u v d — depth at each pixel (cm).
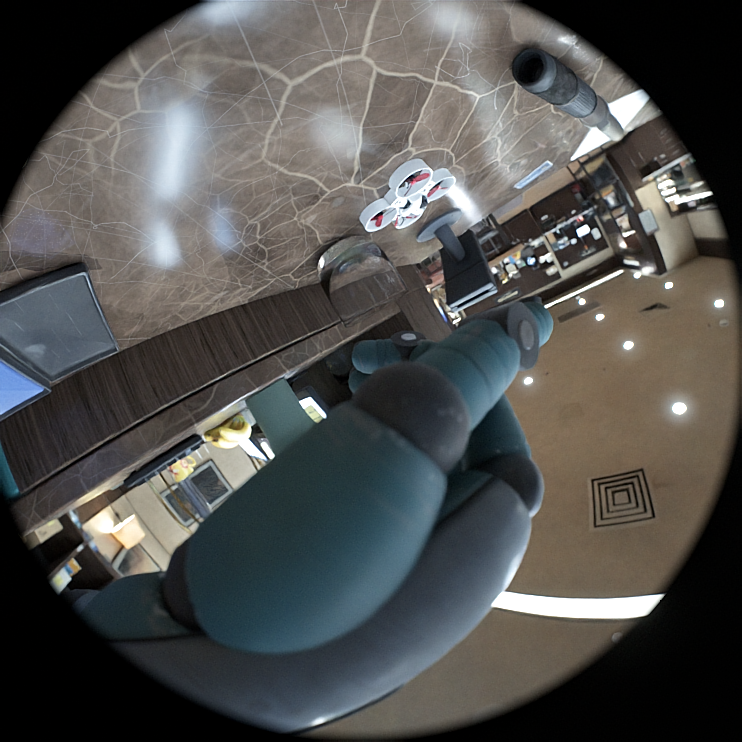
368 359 8.5
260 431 122.8
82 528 79.3
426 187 18.5
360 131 10.0
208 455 325.0
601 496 90.6
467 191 26.0
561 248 467.6
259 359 25.1
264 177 10.2
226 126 5.9
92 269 6.7
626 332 198.7
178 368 18.4
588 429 148.2
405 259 49.2
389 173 15.7
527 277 567.4
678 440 62.5
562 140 16.9
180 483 141.8
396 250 39.0
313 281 31.9
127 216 6.3
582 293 423.8
